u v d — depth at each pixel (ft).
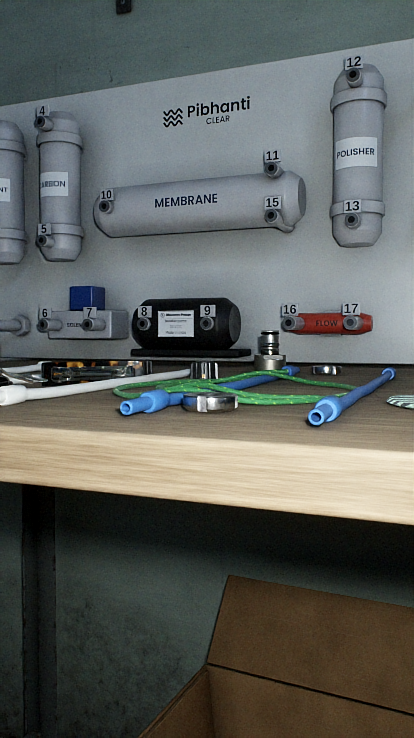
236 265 2.539
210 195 2.328
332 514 0.693
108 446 0.792
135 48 3.166
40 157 2.649
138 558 3.294
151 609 3.280
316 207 2.410
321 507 0.695
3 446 0.852
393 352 2.330
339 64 2.353
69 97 2.788
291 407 1.067
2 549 3.625
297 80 2.414
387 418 0.927
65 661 3.499
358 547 2.871
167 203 2.395
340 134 2.189
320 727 2.357
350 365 2.514
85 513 3.401
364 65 2.156
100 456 0.797
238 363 2.689
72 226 2.635
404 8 2.693
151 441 0.770
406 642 2.348
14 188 2.747
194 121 2.576
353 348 2.383
